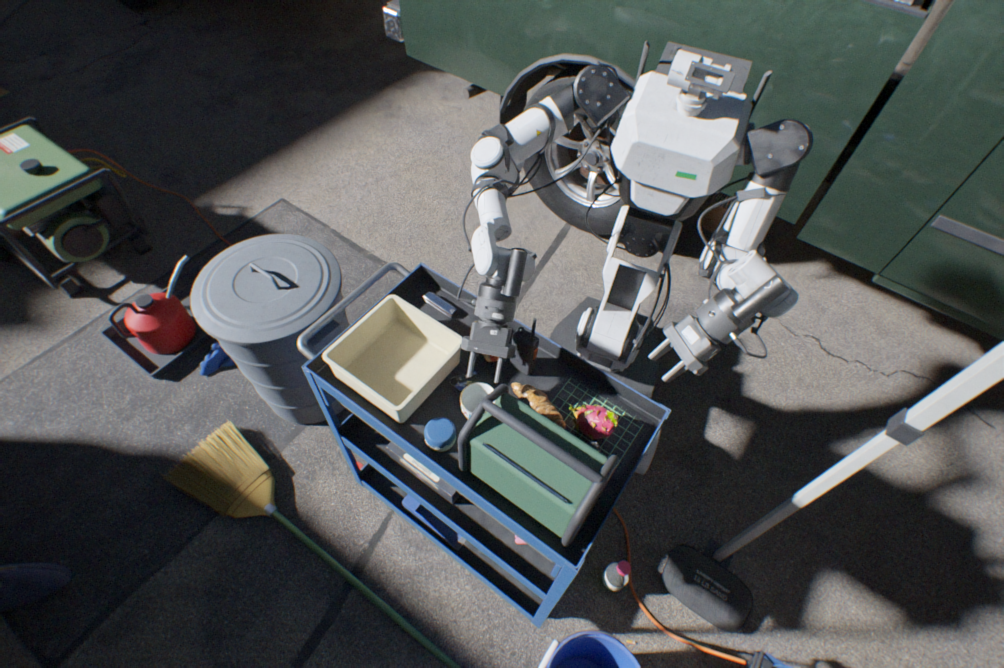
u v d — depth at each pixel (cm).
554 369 132.3
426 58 265.3
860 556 188.0
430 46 257.9
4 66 346.8
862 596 180.1
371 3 430.2
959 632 175.0
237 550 178.4
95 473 191.4
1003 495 204.6
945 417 224.3
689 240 281.5
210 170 295.2
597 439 121.1
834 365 237.5
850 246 201.0
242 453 193.0
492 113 343.9
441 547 168.2
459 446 103.2
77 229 222.1
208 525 182.7
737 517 194.1
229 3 417.1
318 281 167.4
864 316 255.9
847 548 189.4
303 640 164.0
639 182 125.6
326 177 296.8
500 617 170.6
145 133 312.1
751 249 120.1
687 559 177.8
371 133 323.9
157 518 183.2
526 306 248.5
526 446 101.3
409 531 185.0
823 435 216.1
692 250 277.1
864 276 272.2
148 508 185.1
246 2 419.6
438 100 349.7
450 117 338.6
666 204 128.1
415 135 325.0
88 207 233.1
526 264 113.9
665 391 224.7
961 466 211.0
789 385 229.8
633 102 115.8
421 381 127.7
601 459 100.5
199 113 326.9
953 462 211.9
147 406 208.1
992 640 174.1
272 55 373.0
